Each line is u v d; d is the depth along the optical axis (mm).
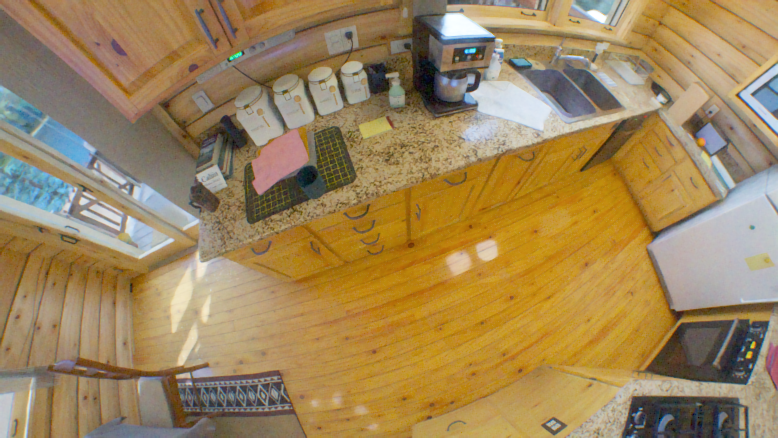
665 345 947
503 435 631
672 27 856
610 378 615
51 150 405
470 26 650
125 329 1213
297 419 1123
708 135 850
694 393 344
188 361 1233
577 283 1463
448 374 1282
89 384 643
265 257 989
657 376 664
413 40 790
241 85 806
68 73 234
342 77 885
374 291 1537
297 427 1093
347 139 902
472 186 1168
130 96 347
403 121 931
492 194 1354
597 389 589
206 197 725
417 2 696
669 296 1219
